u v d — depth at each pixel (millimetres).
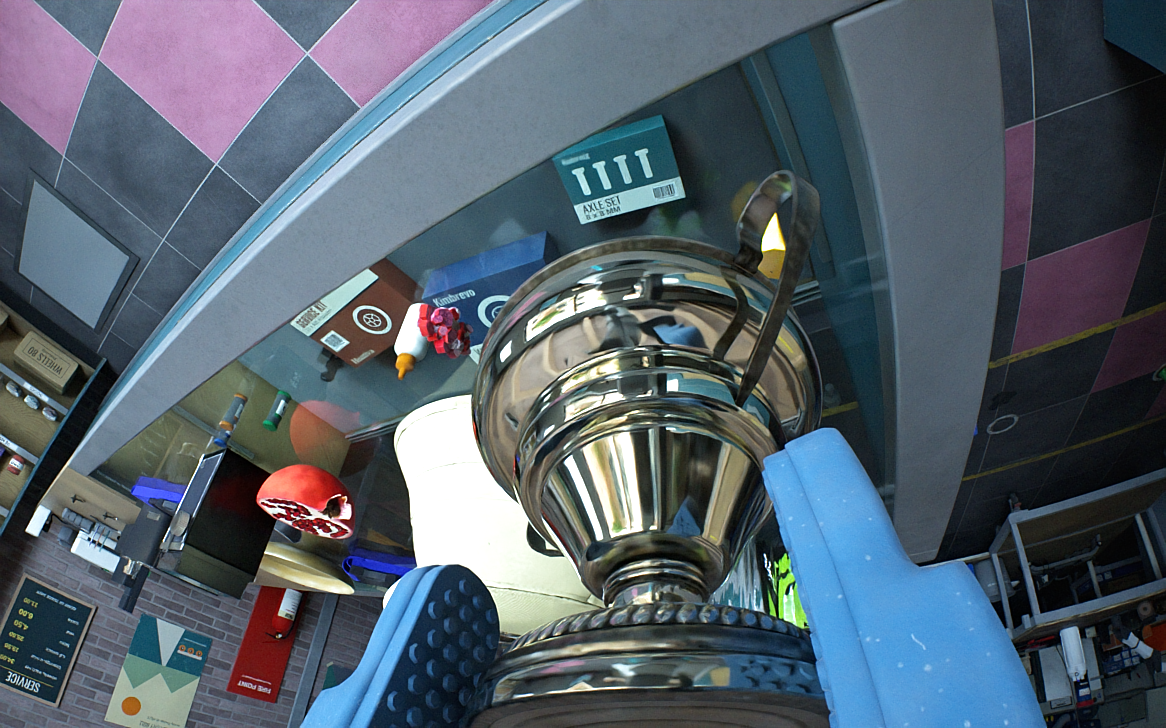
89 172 1362
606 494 80
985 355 196
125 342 2235
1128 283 817
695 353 87
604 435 84
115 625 2235
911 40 107
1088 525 1657
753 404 80
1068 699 2976
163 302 1893
